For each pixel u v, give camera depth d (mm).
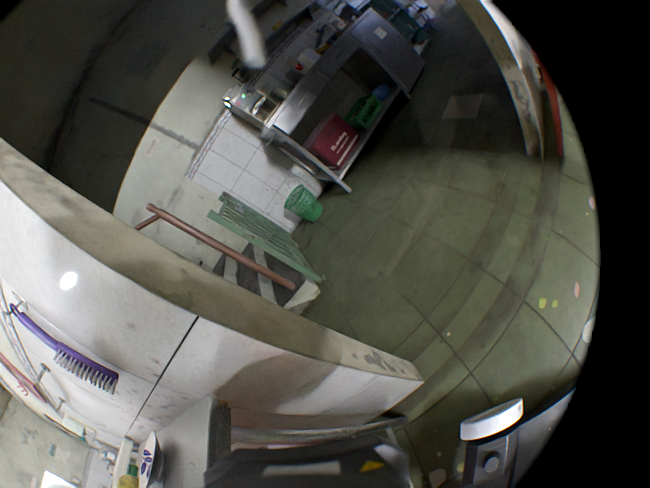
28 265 159
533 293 159
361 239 1134
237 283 1763
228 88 1448
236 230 1113
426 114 859
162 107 1462
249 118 1466
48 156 1327
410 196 874
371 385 336
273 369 258
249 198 1949
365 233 1122
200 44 1176
